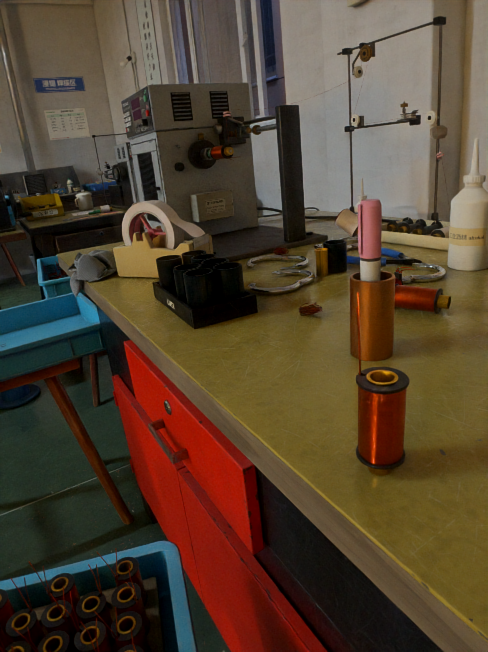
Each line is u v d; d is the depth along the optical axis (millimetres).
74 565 463
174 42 3163
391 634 310
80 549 1178
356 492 241
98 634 368
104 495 1374
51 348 1043
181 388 428
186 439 588
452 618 175
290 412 322
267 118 860
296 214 851
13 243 4581
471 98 1369
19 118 4123
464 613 170
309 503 259
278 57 4647
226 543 556
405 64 1365
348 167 1707
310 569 401
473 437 274
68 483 1442
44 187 4355
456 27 1299
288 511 409
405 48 1348
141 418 842
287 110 780
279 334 462
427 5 1244
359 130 1607
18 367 1012
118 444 1627
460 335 416
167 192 950
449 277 589
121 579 421
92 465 1187
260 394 351
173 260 587
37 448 1647
